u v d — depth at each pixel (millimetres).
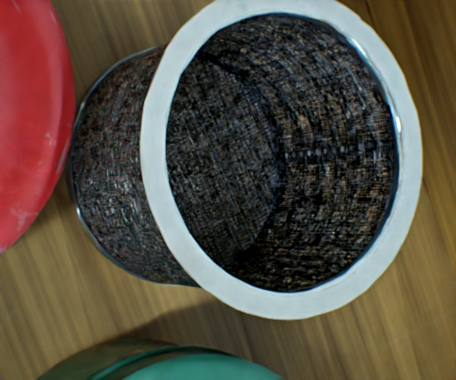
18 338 241
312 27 227
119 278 256
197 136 265
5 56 200
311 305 214
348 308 294
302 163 270
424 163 306
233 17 207
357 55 228
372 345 298
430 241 312
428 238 312
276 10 213
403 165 230
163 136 197
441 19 275
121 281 256
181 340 264
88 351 246
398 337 304
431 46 283
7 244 199
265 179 280
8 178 199
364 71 232
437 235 314
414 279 308
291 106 267
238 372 225
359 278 222
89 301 251
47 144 203
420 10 281
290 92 263
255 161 275
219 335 271
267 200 276
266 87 271
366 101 239
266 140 277
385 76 228
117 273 255
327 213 253
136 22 261
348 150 250
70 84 207
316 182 263
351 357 294
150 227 213
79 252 250
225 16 206
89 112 242
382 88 230
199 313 268
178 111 263
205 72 267
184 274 224
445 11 273
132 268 250
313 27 227
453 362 315
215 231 267
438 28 278
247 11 209
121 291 256
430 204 313
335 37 228
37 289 244
